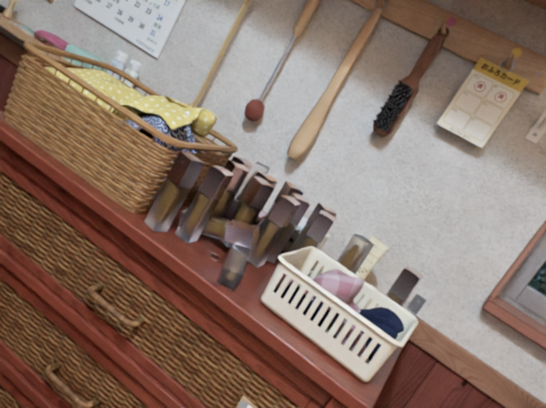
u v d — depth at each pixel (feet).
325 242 3.889
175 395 2.946
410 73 3.743
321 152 4.130
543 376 3.640
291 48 4.183
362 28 3.854
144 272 2.986
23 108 3.229
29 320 3.331
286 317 2.760
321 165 4.134
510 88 3.529
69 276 3.198
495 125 3.570
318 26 4.096
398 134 3.911
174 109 3.171
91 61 3.739
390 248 3.969
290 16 4.175
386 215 3.968
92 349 3.140
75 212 3.143
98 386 3.168
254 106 4.138
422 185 3.865
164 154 2.919
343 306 2.605
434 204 3.841
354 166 4.039
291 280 2.883
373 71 3.958
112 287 3.090
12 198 3.333
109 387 3.139
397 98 3.704
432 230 3.854
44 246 3.259
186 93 4.546
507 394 3.672
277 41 4.223
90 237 3.112
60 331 3.240
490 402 3.745
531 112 3.593
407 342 3.931
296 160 4.208
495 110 3.566
